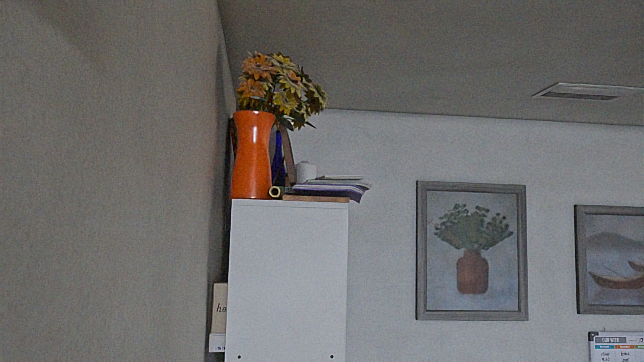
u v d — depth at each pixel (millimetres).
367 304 2141
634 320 2283
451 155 2259
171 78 680
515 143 2303
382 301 2151
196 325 1061
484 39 1416
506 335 2202
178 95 738
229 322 1251
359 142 2212
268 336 1259
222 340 1261
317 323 1277
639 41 1403
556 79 1743
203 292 1169
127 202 483
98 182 396
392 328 2144
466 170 2260
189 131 859
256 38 1450
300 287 1281
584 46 1448
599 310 2243
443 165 2249
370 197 2192
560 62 1580
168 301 722
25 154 273
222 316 1267
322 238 1302
